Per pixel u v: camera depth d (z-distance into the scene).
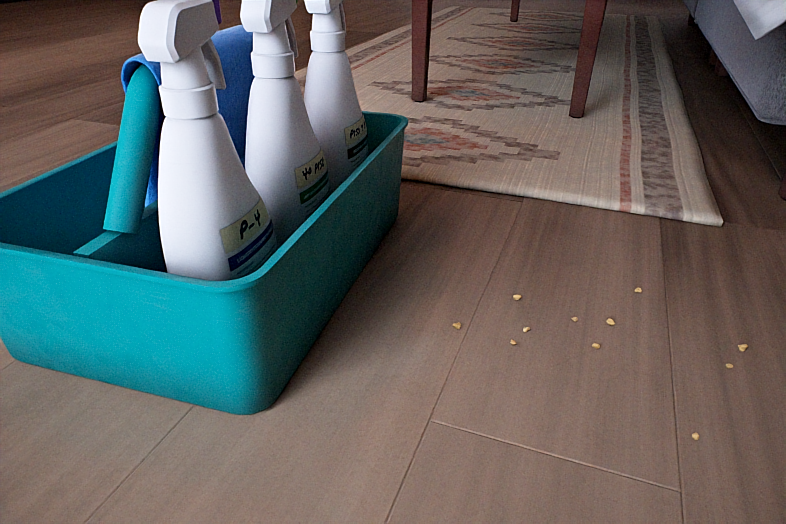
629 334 0.525
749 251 0.663
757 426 0.429
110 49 1.712
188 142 0.362
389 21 2.278
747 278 0.612
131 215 0.420
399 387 0.462
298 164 0.486
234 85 0.511
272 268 0.377
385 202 0.649
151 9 0.329
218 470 0.390
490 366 0.485
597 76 1.425
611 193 0.781
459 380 0.470
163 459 0.397
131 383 0.447
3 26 2.081
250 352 0.395
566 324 0.538
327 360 0.490
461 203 0.773
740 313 0.555
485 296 0.577
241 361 0.397
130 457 0.399
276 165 0.475
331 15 0.544
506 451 0.406
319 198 0.529
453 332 0.525
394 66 1.508
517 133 1.021
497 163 0.879
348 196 0.515
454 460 0.399
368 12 2.516
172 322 0.390
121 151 0.417
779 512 0.365
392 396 0.453
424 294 0.580
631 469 0.393
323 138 0.579
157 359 0.419
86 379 0.467
